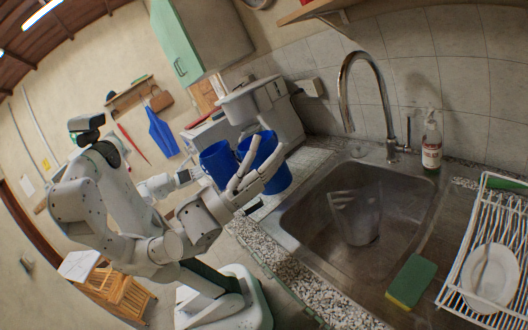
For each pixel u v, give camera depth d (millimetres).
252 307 861
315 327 930
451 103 370
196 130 1126
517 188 204
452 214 323
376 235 559
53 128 1661
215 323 835
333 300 324
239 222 656
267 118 925
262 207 666
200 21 779
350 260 542
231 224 663
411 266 273
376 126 650
